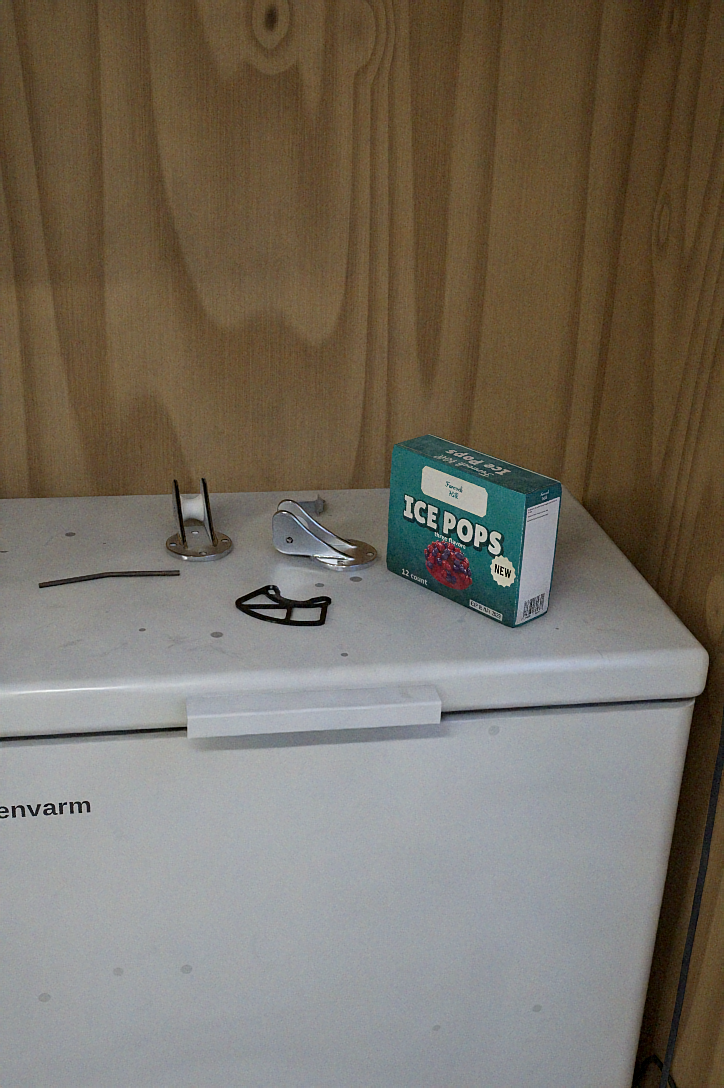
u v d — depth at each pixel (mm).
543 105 1617
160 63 1522
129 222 1589
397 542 1423
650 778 1356
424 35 1560
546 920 1411
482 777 1318
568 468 1828
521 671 1271
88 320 1629
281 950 1365
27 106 1516
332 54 1550
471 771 1313
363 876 1343
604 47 1601
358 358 1710
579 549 1523
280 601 1359
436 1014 1439
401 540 1417
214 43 1523
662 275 1546
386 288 1678
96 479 1715
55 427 1677
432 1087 1483
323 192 1614
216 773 1262
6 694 1186
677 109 1489
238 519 1566
